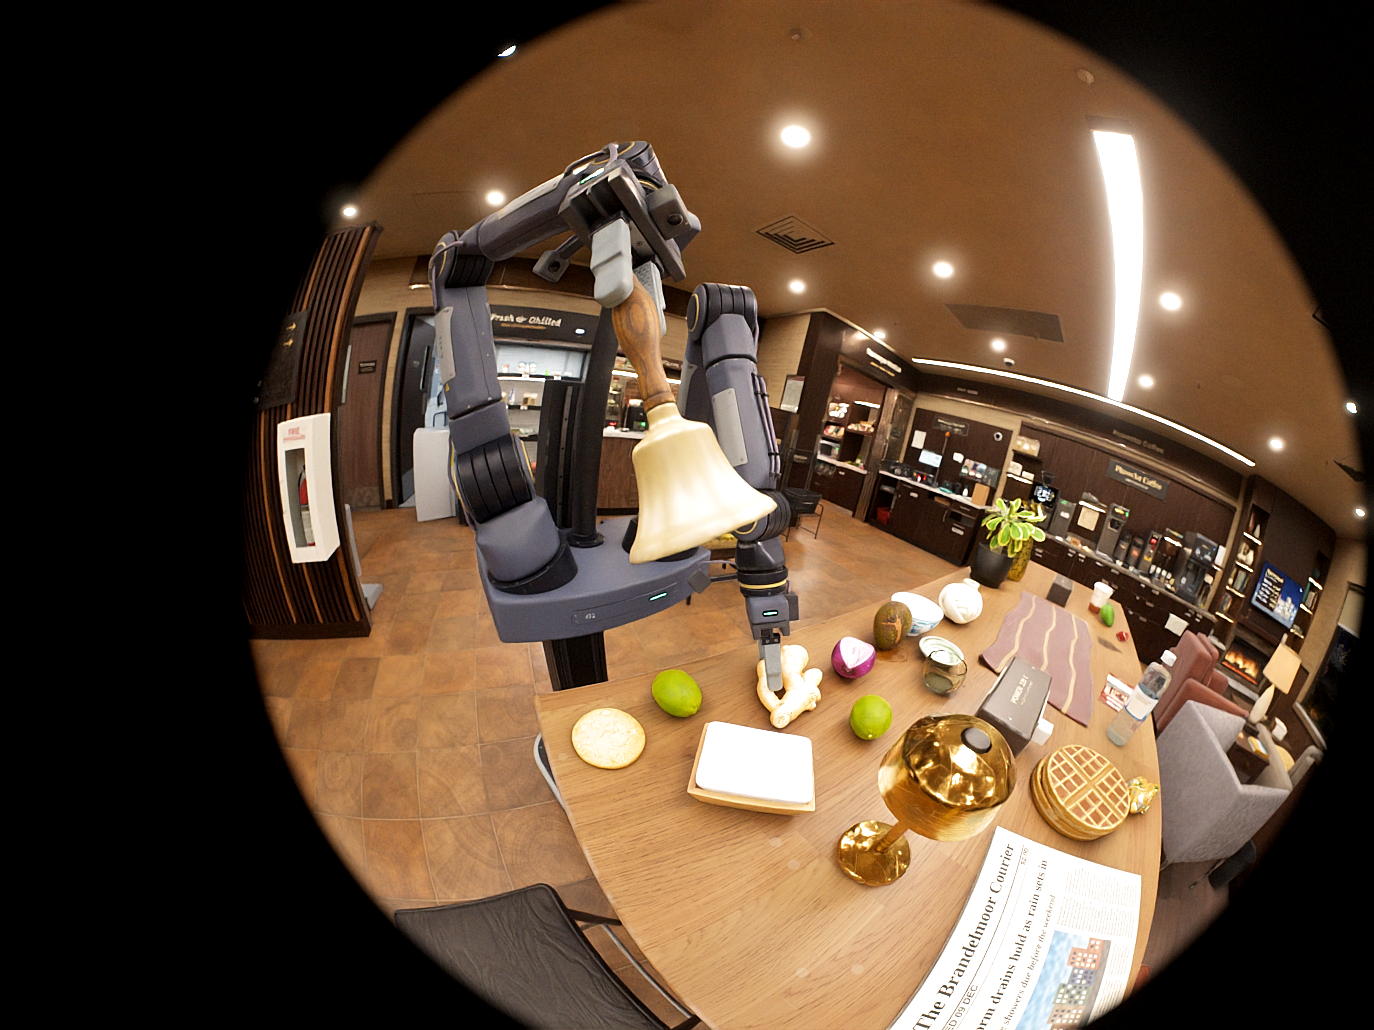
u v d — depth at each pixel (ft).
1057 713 1.626
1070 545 10.790
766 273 9.023
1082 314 5.278
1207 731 1.854
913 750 0.627
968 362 12.958
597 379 1.672
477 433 1.027
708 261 8.422
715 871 0.672
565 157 2.567
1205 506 7.381
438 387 9.439
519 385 8.281
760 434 1.402
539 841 1.894
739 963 0.388
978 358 11.936
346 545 2.051
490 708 3.110
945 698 1.710
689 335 1.478
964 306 7.838
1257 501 4.879
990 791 0.506
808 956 0.437
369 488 5.185
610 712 1.108
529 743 2.988
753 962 0.399
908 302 8.955
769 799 0.870
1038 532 3.318
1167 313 3.139
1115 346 3.006
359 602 2.327
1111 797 0.829
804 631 2.114
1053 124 1.114
